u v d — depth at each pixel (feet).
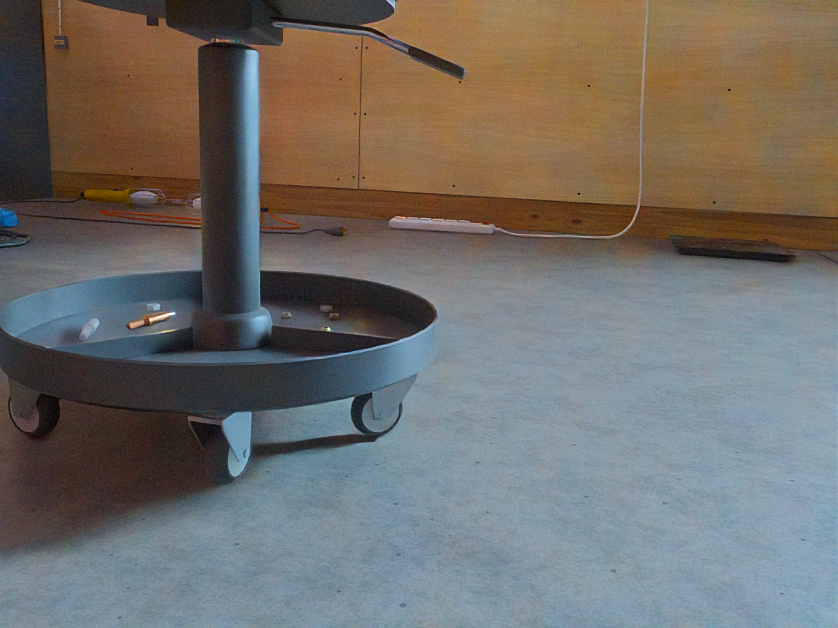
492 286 4.726
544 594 1.477
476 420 2.400
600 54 7.531
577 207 7.883
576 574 1.551
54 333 2.263
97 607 1.376
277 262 5.284
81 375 1.690
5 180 8.715
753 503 1.905
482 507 1.822
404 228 7.619
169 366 1.653
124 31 8.803
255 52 2.080
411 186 8.295
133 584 1.451
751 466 2.134
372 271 5.084
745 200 7.458
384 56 8.086
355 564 1.553
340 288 2.804
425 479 1.961
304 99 8.410
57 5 8.958
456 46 7.873
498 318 3.847
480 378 2.837
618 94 7.562
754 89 7.241
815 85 7.103
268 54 8.412
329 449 2.125
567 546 1.660
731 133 7.370
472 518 1.766
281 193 8.703
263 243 6.202
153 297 2.728
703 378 2.961
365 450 2.129
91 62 8.993
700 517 1.819
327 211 8.603
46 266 4.748
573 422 2.419
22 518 1.678
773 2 7.055
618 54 7.488
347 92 8.268
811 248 7.390
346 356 1.790
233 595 1.430
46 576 1.465
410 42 7.986
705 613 1.438
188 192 9.006
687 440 2.308
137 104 8.949
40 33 9.015
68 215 7.605
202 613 1.372
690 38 7.295
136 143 9.055
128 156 9.118
